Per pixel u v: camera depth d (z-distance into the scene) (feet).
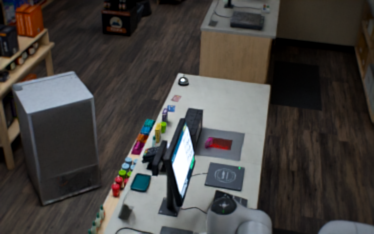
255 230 4.037
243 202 7.918
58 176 11.827
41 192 11.798
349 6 19.465
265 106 10.682
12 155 13.128
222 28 14.459
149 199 8.027
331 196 12.713
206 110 10.466
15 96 11.507
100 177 13.094
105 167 13.464
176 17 23.378
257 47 14.424
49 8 23.945
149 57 19.515
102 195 12.488
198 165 8.835
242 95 11.067
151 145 9.318
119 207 7.845
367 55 17.828
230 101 10.822
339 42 20.343
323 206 12.379
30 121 10.687
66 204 12.166
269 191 12.811
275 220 11.904
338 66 19.328
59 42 20.513
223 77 15.204
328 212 12.197
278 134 15.099
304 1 19.751
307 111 16.321
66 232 11.365
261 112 10.463
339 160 14.052
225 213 4.068
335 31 20.131
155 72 18.416
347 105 16.740
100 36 21.172
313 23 20.154
